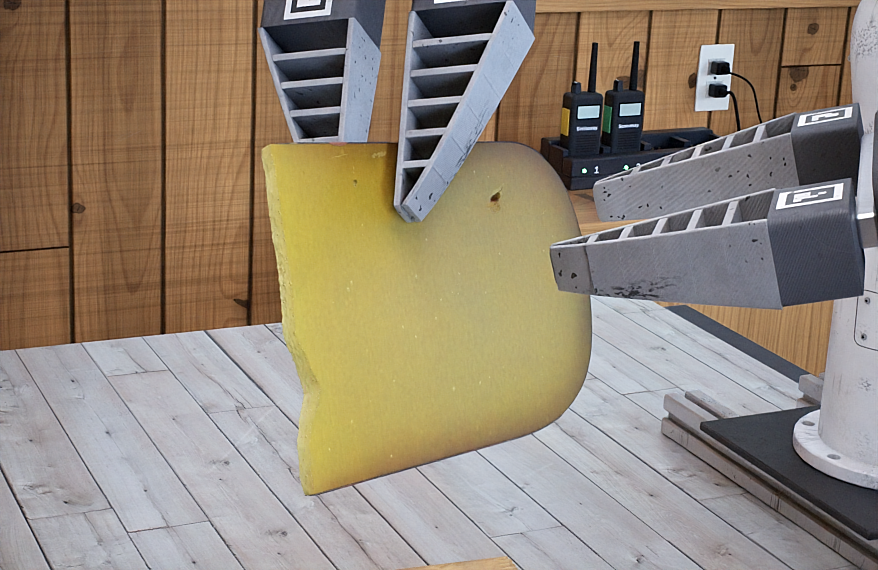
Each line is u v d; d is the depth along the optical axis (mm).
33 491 1051
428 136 548
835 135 551
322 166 530
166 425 1165
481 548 1007
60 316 2449
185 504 1045
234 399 1218
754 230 453
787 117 588
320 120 569
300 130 573
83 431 1147
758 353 1385
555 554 1005
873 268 1017
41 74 2334
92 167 2405
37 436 1135
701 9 2796
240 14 2438
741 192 565
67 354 1290
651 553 1013
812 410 1157
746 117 2904
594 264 491
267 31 586
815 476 1047
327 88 570
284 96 573
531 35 570
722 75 2849
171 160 2456
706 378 1313
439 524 1036
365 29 580
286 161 517
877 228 464
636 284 483
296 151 521
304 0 582
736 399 1272
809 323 2577
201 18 2414
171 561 970
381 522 1035
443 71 553
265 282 2582
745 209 486
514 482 1103
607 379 1299
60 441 1129
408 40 561
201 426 1166
